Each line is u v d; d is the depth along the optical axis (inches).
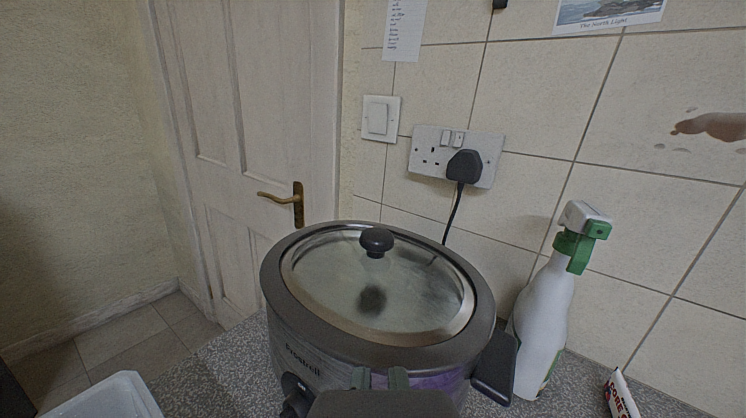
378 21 16.87
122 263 52.46
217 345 13.77
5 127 36.79
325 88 20.07
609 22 11.05
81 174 44.32
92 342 48.13
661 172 11.38
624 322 13.64
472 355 7.88
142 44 38.90
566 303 11.21
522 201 14.87
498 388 8.33
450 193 17.22
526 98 13.45
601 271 13.61
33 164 39.74
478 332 8.68
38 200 41.09
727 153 10.21
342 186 23.02
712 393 12.39
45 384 40.78
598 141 12.30
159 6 33.02
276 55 24.09
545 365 11.42
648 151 11.44
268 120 27.37
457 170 14.06
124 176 49.16
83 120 42.89
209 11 27.33
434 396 2.06
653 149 11.33
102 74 43.33
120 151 47.75
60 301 46.26
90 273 48.71
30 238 41.42
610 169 12.32
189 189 43.53
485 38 13.77
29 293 42.88
